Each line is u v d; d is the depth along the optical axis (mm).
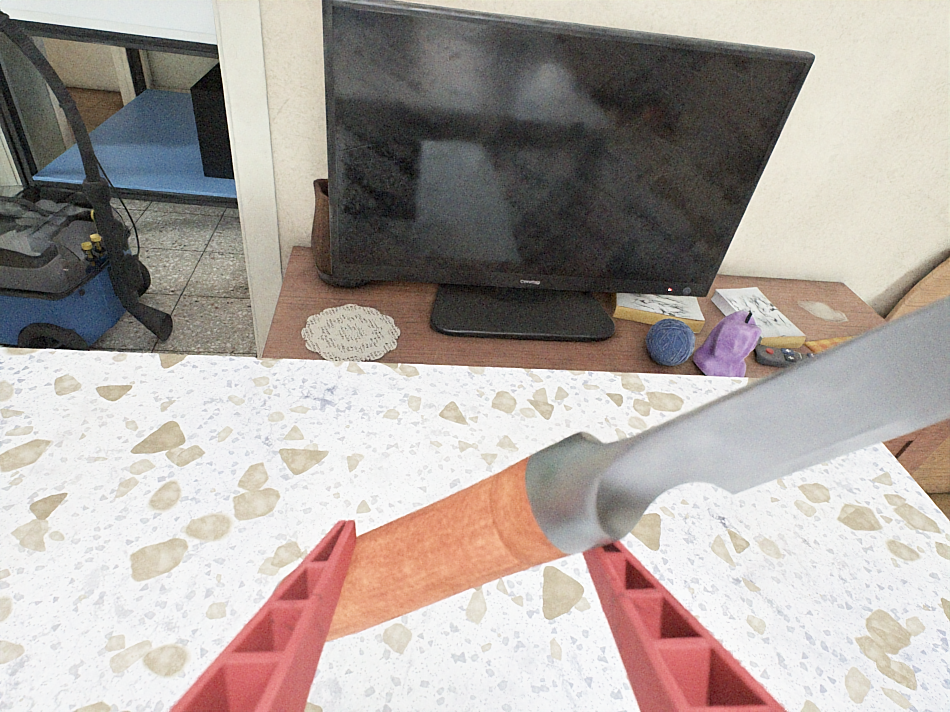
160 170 2153
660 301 1182
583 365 1028
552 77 840
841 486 539
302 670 94
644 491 110
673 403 601
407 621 387
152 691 336
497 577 124
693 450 101
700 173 958
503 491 116
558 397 585
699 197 986
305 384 551
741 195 991
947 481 1671
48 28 1726
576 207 976
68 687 332
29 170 1972
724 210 1007
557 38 807
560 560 439
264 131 1065
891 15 1054
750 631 414
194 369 547
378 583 137
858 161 1231
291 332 992
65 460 450
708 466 106
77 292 1516
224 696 88
